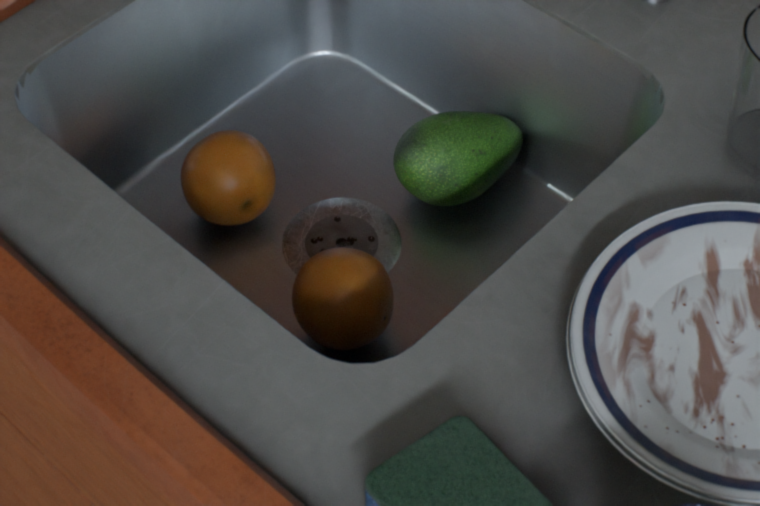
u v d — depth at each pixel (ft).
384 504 2.053
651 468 2.144
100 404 2.251
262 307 3.086
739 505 2.090
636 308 2.378
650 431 2.180
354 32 3.574
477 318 2.425
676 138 2.733
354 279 2.863
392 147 3.431
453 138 3.152
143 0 3.065
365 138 3.452
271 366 2.352
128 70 3.145
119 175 3.308
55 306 2.375
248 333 2.400
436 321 3.062
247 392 2.314
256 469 2.164
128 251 2.526
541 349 2.379
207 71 3.375
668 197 2.624
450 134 3.157
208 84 3.404
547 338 2.395
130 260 2.511
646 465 2.148
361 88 3.576
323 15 3.568
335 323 2.855
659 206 2.608
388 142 3.443
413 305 3.093
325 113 3.512
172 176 3.360
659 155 2.701
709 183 2.649
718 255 2.458
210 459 2.166
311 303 2.867
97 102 3.115
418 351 2.376
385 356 2.996
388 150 3.424
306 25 3.578
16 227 2.563
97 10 2.998
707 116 2.777
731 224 2.482
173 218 3.266
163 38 3.185
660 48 2.919
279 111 3.517
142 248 2.531
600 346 2.298
